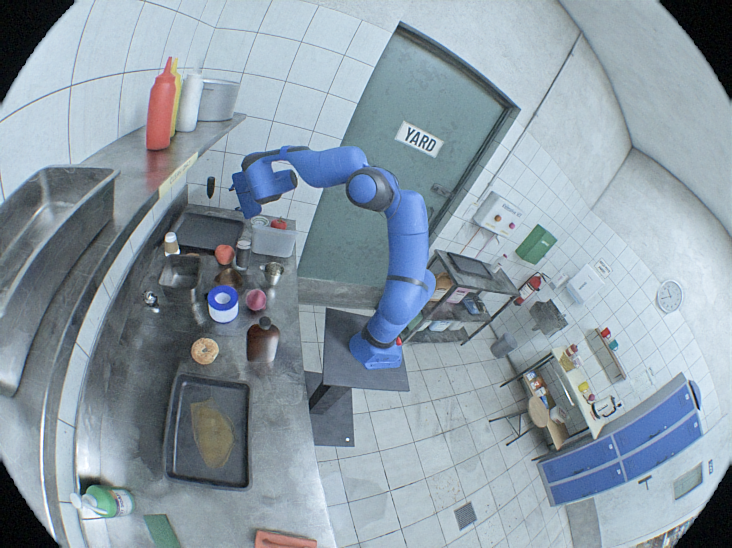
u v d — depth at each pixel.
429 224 1.738
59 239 0.100
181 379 0.519
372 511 1.052
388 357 0.866
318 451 1.248
